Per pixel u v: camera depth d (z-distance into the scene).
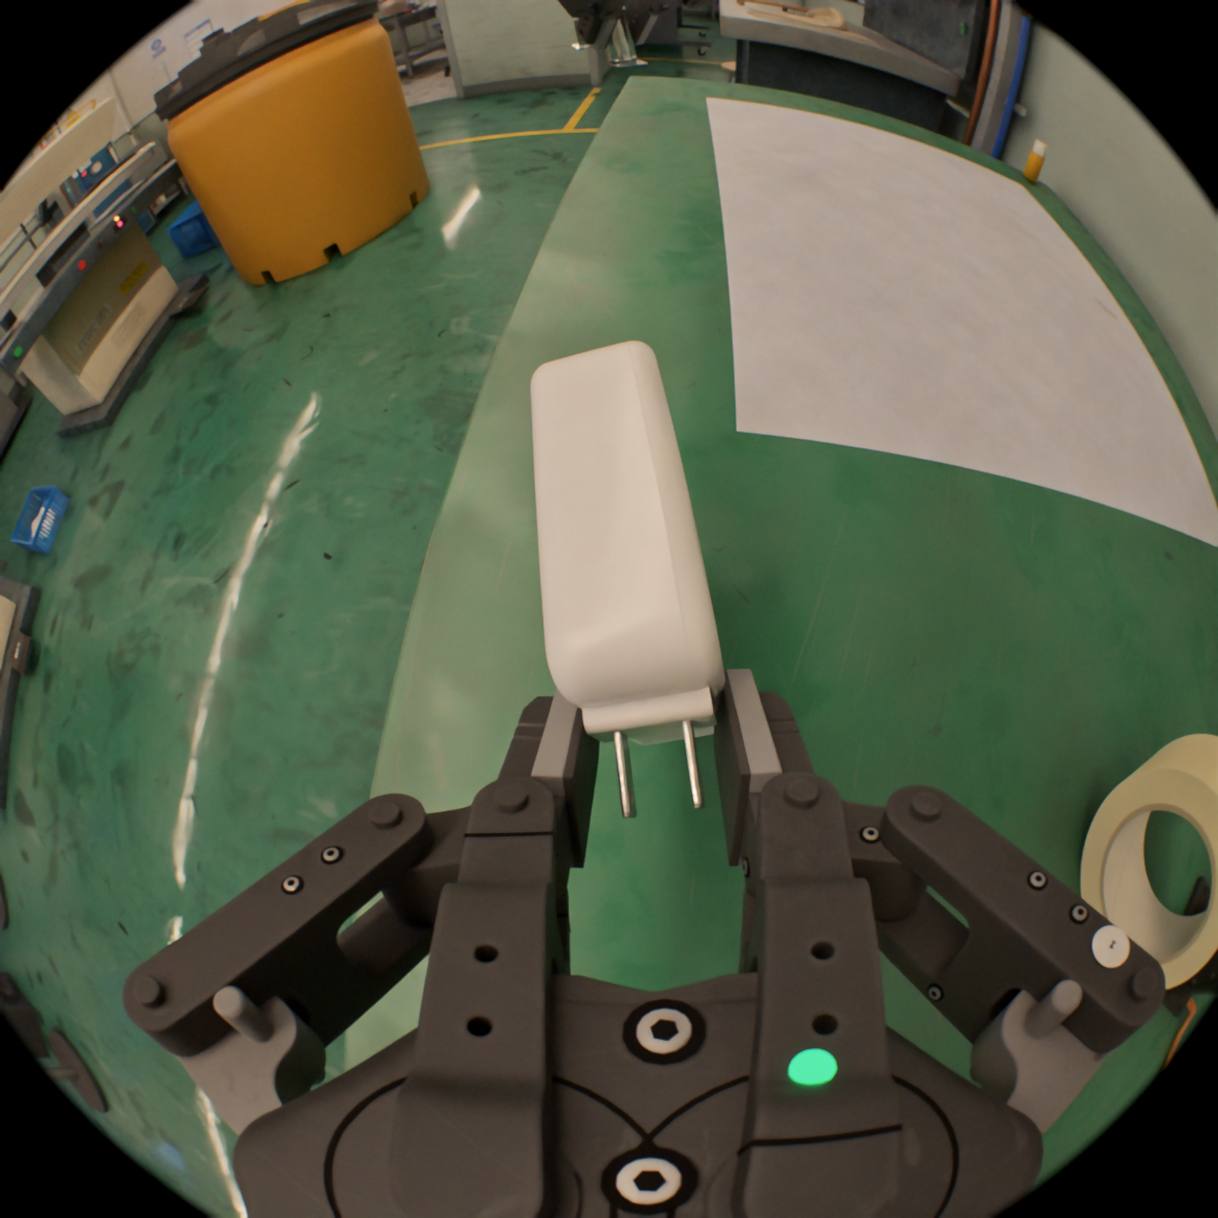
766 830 0.067
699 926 0.177
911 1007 0.153
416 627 0.225
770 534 0.231
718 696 0.106
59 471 1.463
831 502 0.235
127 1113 0.502
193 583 1.169
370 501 1.206
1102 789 0.173
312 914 0.054
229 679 1.068
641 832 0.191
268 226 1.379
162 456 1.362
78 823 0.931
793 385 0.260
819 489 0.237
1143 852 0.154
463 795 0.199
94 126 0.627
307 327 1.496
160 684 1.073
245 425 1.353
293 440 1.305
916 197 0.353
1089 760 0.180
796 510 0.234
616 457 0.100
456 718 0.210
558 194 1.687
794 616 0.217
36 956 0.713
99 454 1.438
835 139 0.405
